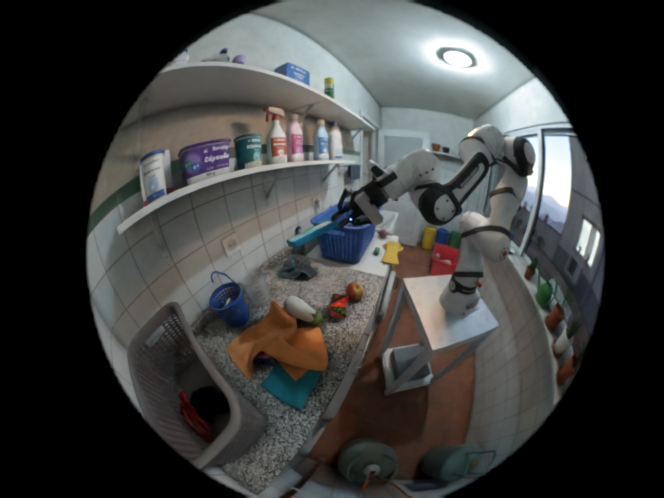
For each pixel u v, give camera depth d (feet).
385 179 1.206
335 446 1.798
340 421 2.427
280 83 1.035
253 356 1.205
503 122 2.252
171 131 0.592
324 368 1.269
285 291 2.304
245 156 1.352
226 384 0.530
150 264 0.814
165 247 1.004
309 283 2.469
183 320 0.810
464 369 3.131
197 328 1.422
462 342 1.461
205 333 1.469
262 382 1.128
